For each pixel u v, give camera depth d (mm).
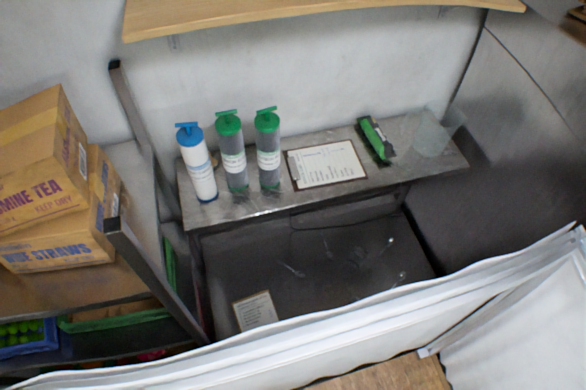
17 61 710
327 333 552
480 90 1077
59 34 708
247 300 1474
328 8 635
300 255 1592
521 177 991
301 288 1511
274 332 591
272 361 520
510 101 962
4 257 719
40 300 762
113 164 978
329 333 552
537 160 911
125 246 617
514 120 966
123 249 623
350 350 997
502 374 1018
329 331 553
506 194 1070
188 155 887
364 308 565
